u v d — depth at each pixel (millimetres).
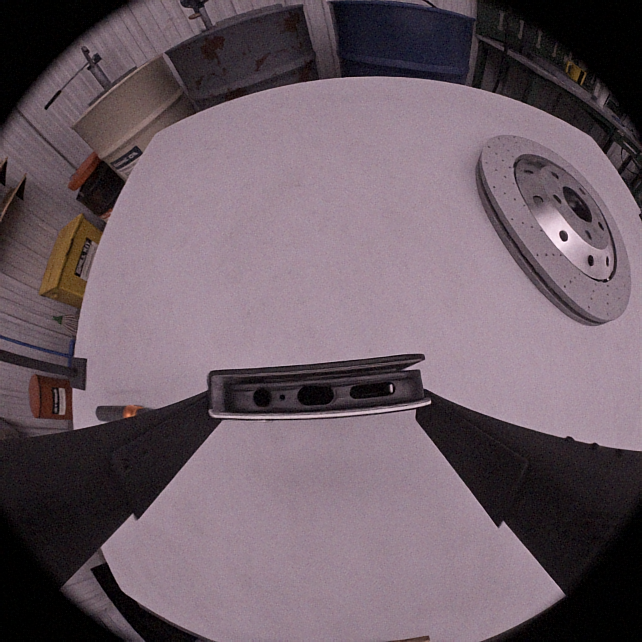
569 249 205
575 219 198
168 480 56
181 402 79
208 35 332
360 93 394
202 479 246
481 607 119
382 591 172
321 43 754
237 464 246
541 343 222
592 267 191
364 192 310
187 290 314
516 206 235
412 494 209
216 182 365
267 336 278
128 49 432
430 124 337
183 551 217
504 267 253
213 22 496
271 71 556
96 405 298
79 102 595
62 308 1303
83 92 541
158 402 280
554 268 207
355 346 260
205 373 279
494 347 234
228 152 387
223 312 295
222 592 191
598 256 184
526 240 222
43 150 693
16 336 808
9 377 694
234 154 381
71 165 1096
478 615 111
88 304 359
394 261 277
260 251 309
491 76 719
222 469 246
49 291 1005
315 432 244
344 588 181
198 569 206
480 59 596
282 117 397
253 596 187
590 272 194
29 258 903
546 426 195
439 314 254
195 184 376
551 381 207
